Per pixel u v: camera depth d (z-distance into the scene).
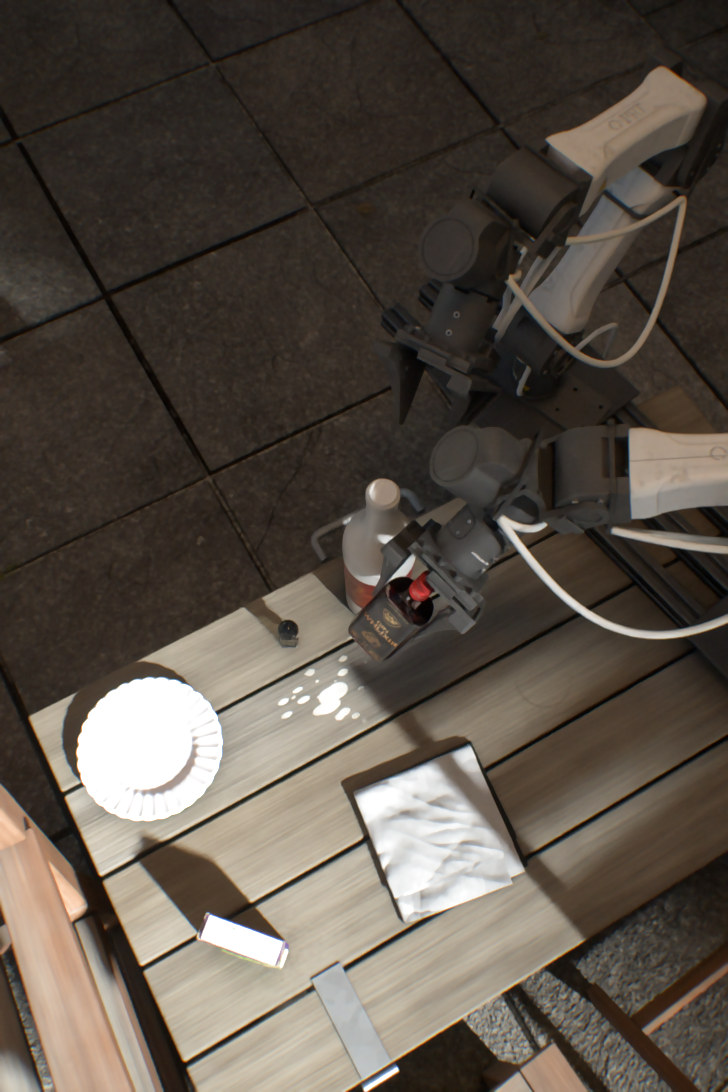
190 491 1.971
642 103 1.027
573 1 2.505
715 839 1.199
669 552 1.341
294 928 1.155
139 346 2.099
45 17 2.460
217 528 1.942
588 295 1.226
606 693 1.266
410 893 1.163
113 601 1.882
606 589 1.320
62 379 2.066
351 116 2.350
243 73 2.398
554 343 1.243
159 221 2.225
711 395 2.071
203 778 1.200
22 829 1.085
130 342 2.111
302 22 2.465
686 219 2.246
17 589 1.889
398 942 1.150
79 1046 1.016
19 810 1.109
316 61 2.416
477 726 1.248
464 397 1.000
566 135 0.994
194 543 1.929
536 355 1.260
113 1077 1.006
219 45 2.432
